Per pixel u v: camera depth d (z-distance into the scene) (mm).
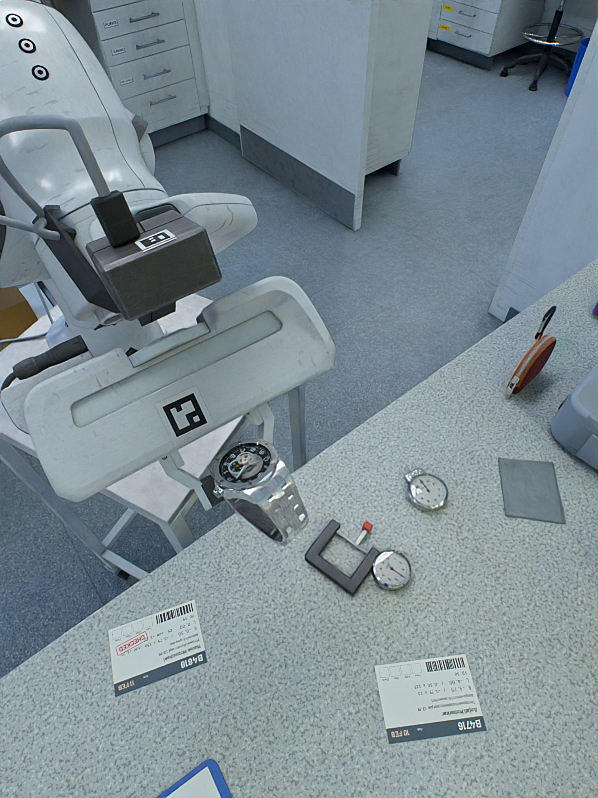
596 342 807
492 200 2660
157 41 2668
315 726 501
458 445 696
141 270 183
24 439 745
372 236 2495
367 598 575
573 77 3309
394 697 514
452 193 2713
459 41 3704
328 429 1797
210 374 317
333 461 686
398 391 1893
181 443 313
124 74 2703
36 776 483
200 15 2708
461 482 661
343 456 691
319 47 2071
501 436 703
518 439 700
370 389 1903
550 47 3457
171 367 312
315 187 2585
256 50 2403
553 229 1712
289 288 325
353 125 2144
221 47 2705
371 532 623
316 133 2363
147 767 485
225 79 2830
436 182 2785
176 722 506
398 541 615
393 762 482
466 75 3665
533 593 573
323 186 2527
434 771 476
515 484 656
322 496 655
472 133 3121
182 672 534
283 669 533
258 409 334
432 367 1961
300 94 2313
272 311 329
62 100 266
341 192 2437
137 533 1576
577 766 476
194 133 3226
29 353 853
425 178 2814
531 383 760
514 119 3220
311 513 641
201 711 512
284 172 2741
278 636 553
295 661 537
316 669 532
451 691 516
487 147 3008
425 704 509
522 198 2664
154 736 500
